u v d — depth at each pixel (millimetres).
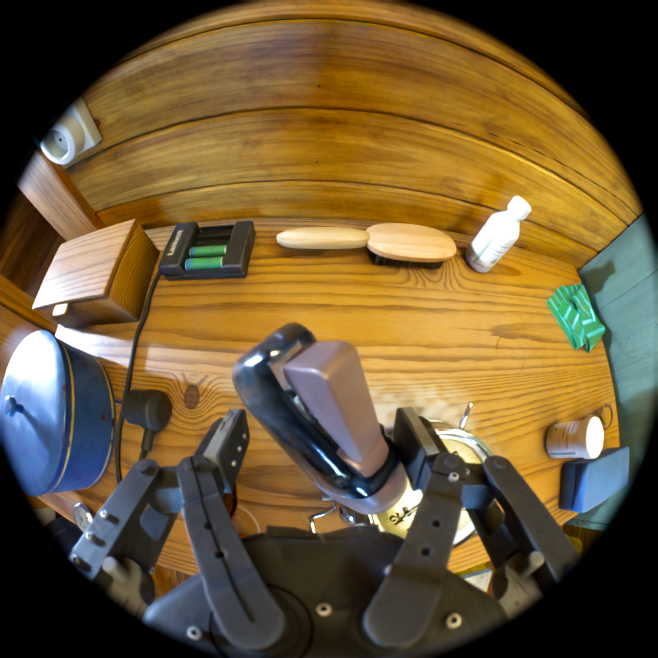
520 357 253
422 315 267
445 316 268
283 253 292
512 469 62
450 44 96
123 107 129
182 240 257
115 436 196
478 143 190
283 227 309
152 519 59
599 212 208
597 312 307
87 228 260
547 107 115
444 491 60
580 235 268
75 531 445
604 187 165
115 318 233
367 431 84
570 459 198
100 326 244
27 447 105
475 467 72
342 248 268
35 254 640
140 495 52
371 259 294
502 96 128
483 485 63
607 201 182
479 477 67
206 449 80
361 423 80
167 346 240
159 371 229
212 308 259
